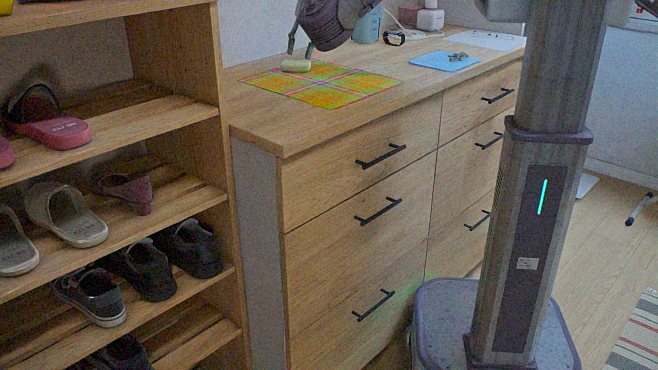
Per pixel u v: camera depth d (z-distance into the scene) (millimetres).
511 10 1062
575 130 1059
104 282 1137
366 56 1585
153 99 1153
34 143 929
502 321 1288
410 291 1689
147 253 1272
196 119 1053
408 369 1708
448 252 1815
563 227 1156
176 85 1166
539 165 1085
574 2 946
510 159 1106
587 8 948
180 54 1111
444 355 1415
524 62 1060
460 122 1565
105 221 1076
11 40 1064
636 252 2266
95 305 1069
